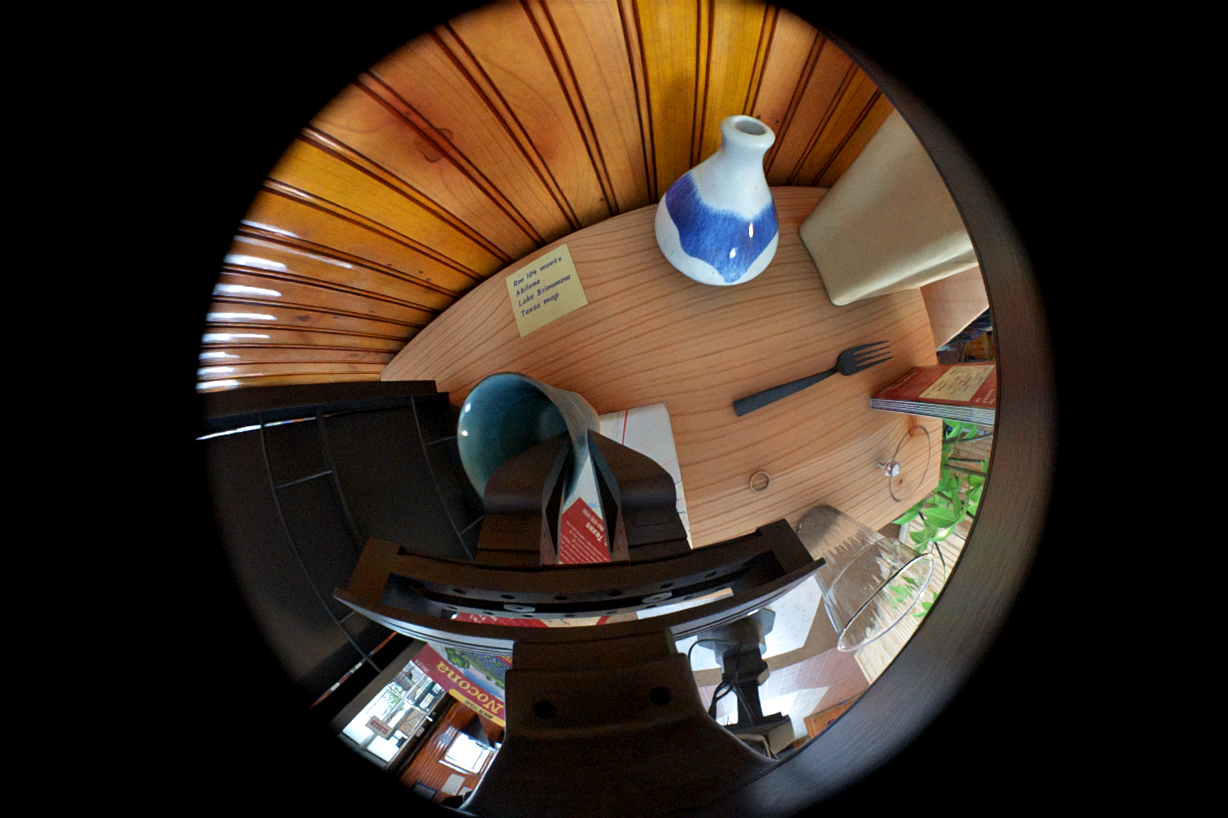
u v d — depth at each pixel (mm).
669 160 133
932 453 146
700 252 128
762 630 350
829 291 152
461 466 185
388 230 91
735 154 65
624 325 193
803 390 175
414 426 153
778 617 381
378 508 101
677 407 194
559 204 164
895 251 67
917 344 139
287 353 86
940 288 123
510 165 100
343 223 54
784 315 170
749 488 192
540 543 57
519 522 61
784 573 53
